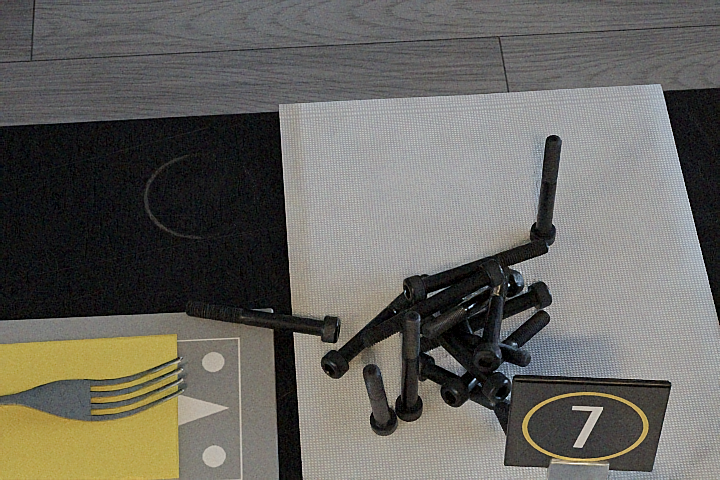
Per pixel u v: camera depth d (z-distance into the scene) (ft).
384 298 3.047
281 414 2.908
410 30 6.948
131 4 7.033
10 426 2.861
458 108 3.319
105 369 2.930
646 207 3.173
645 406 2.313
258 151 3.259
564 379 2.285
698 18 6.993
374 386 2.679
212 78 6.787
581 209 3.170
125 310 3.036
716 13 7.011
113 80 6.779
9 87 6.755
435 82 6.777
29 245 3.123
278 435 2.883
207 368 2.943
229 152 3.257
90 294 3.057
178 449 2.847
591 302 3.044
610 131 3.282
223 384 2.924
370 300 3.045
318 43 6.903
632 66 6.832
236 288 3.066
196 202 3.184
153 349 2.955
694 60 6.852
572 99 3.330
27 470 2.811
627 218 3.157
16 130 3.289
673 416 2.902
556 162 2.960
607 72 6.812
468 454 2.857
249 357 2.957
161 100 6.716
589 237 3.131
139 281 3.075
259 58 6.852
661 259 3.101
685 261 3.098
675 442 2.871
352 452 2.858
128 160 3.245
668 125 3.290
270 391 2.916
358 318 3.021
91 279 3.077
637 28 6.958
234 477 2.815
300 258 3.100
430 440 2.873
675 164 3.234
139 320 3.003
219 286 3.068
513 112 3.313
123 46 6.890
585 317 3.024
